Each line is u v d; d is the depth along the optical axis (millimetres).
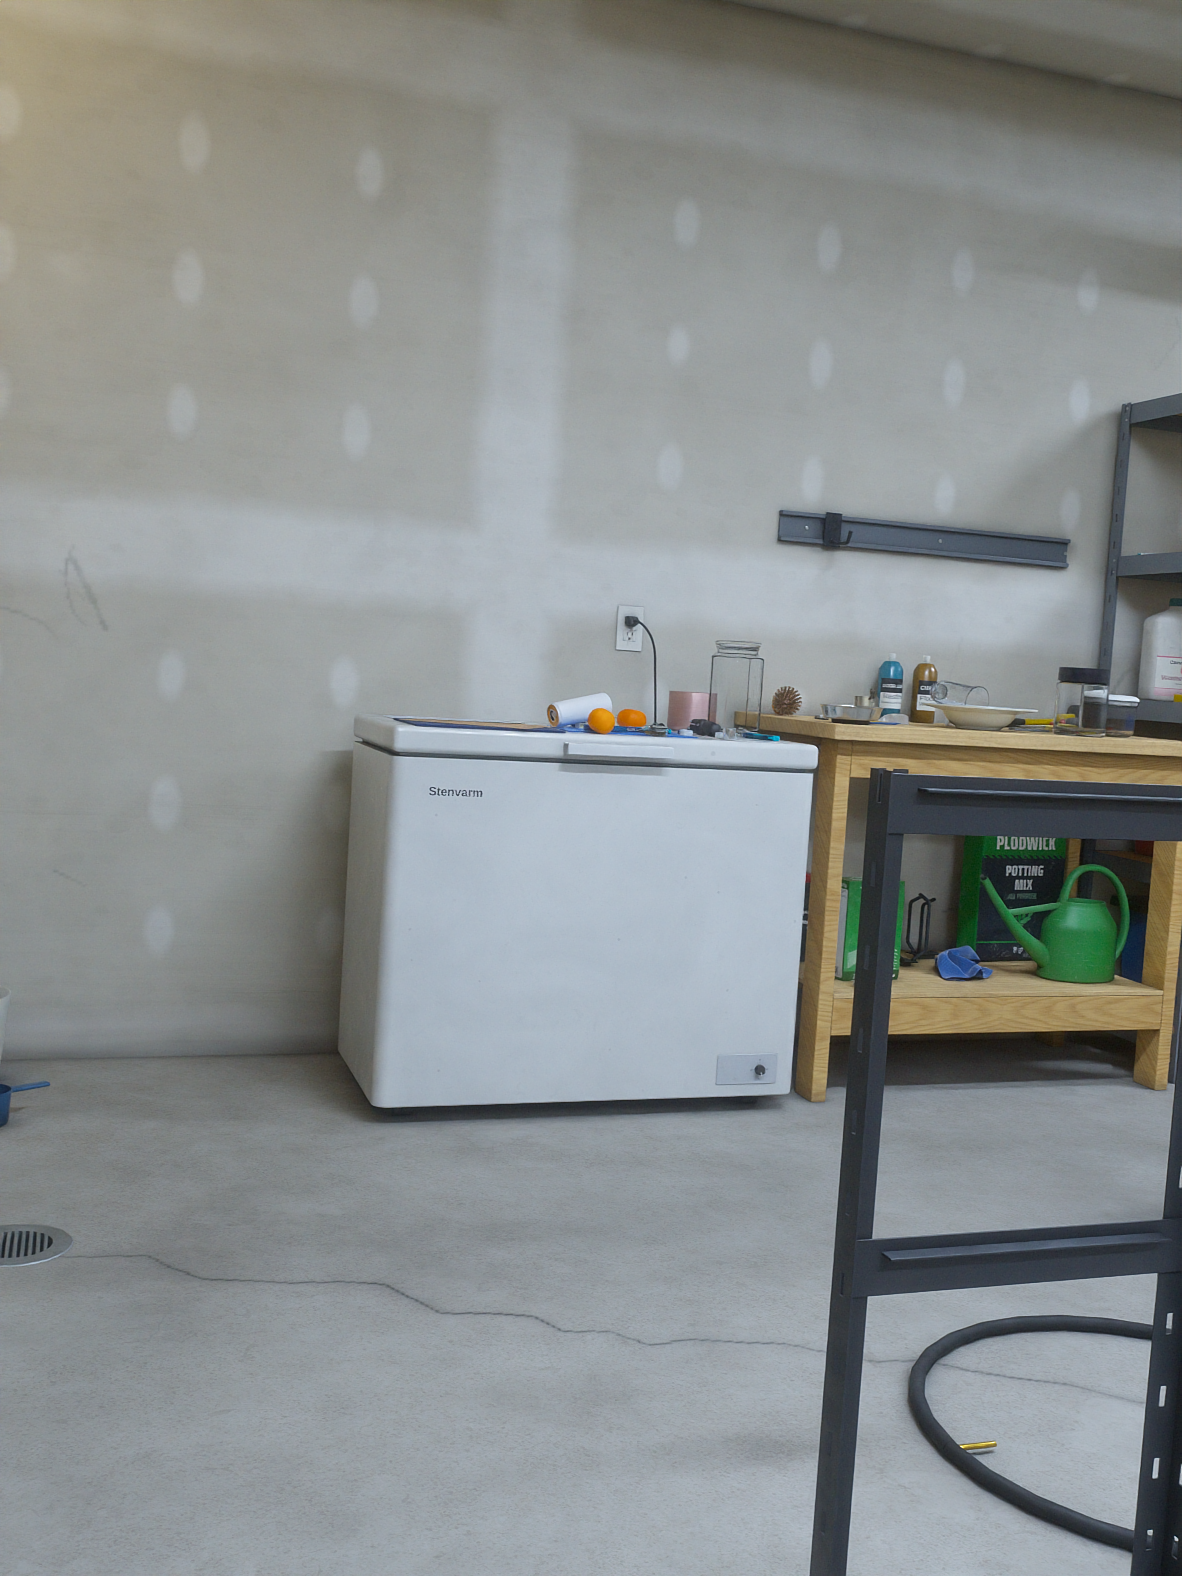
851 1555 1747
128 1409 1974
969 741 3618
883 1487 1900
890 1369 2229
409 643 3759
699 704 3742
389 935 3188
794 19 3938
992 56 4107
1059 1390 2196
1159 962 3927
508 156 3734
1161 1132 3548
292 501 3641
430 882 3203
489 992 3264
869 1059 1368
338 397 3655
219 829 3653
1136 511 4395
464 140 3697
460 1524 1760
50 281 3432
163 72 3469
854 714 3534
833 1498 1400
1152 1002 3899
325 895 3747
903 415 4134
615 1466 1909
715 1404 2088
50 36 3389
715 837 3401
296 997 3746
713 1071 3448
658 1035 3398
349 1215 2702
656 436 3916
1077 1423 2099
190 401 3548
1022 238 4203
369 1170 2943
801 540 4048
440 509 3755
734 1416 2057
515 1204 2809
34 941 3541
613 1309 2376
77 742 3534
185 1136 3075
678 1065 3419
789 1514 1825
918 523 4176
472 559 3791
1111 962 3970
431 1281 2439
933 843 4276
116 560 3527
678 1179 3005
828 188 4008
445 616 3782
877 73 4024
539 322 3794
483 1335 2256
